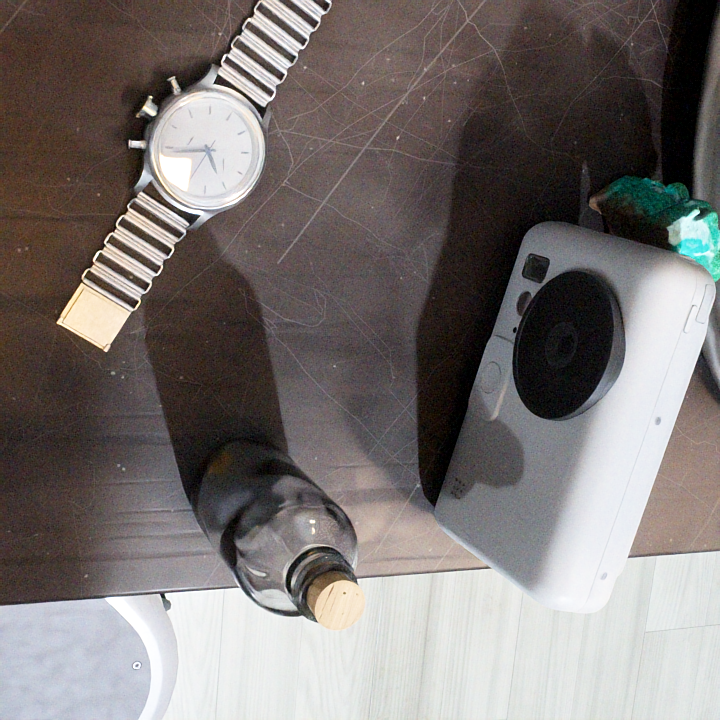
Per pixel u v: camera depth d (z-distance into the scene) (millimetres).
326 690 1413
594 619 1535
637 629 1565
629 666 1576
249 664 1367
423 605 1434
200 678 1349
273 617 1364
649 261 379
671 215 405
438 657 1461
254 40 391
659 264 378
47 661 1010
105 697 1038
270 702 1389
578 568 389
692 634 1602
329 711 1422
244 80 391
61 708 1025
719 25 432
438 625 1449
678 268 377
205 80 383
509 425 420
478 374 440
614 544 393
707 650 1619
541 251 424
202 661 1344
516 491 410
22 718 1015
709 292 383
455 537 437
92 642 1021
